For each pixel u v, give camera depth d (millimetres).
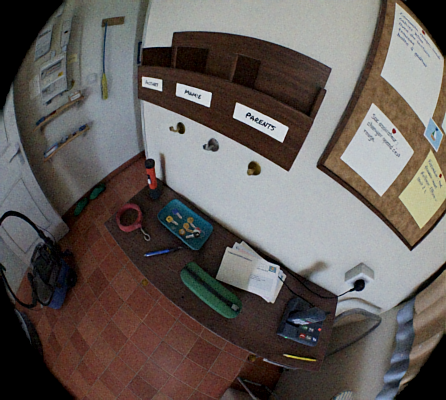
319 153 273
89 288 747
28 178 341
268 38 194
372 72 127
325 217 340
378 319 327
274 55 204
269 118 186
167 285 393
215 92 200
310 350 322
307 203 349
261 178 380
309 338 325
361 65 139
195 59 235
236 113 205
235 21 193
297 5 127
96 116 977
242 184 422
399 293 281
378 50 95
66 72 411
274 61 211
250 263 487
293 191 352
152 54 237
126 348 592
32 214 431
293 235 427
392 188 196
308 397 327
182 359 696
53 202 763
